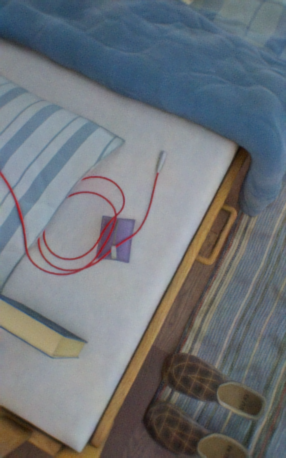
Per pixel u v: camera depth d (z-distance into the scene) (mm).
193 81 725
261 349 1166
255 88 720
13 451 1098
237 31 825
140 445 1102
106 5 781
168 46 739
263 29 833
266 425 1110
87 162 709
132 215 736
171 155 770
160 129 783
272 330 1180
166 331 1184
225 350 1165
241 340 1173
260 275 1224
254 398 1115
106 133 736
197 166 765
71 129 700
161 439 1048
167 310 806
